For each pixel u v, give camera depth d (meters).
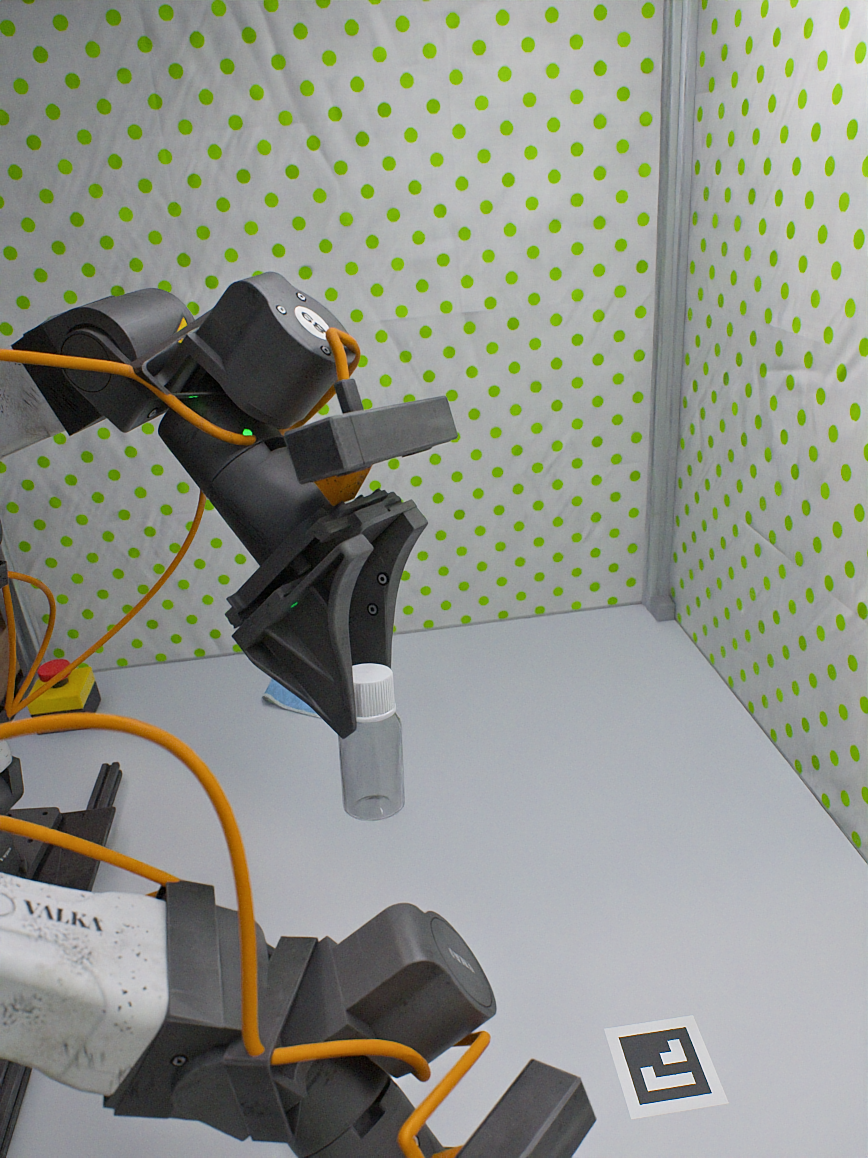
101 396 0.446
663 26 0.903
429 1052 0.374
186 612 1.152
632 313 1.045
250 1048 0.315
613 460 1.131
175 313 0.474
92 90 0.866
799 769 0.873
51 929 0.313
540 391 1.075
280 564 0.441
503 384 1.065
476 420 1.082
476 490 1.126
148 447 1.044
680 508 1.119
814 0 0.673
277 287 0.432
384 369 1.038
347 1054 0.334
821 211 0.709
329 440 0.377
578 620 1.206
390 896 0.773
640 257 1.015
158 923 0.349
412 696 1.065
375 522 0.442
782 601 0.869
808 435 0.779
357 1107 0.374
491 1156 0.333
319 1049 0.328
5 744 0.708
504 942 0.718
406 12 0.871
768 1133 0.555
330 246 0.967
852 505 0.722
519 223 0.981
